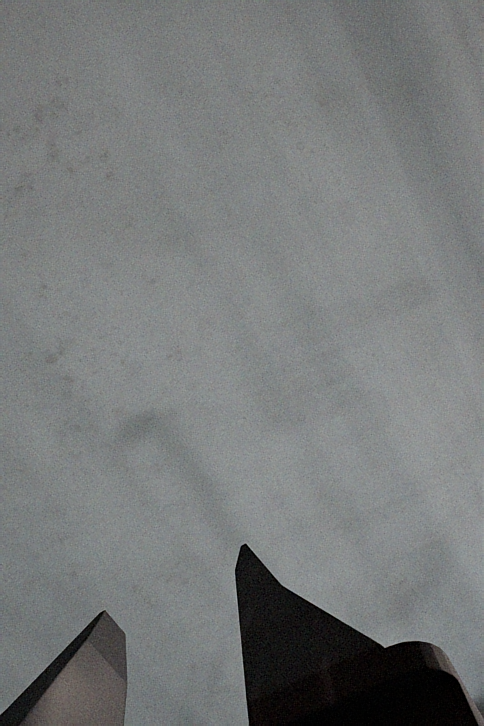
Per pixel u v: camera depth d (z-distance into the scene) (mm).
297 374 363
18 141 285
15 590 347
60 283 309
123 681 167
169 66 296
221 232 327
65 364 321
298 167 330
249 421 362
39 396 321
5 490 329
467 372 401
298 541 397
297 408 370
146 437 345
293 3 305
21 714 135
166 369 338
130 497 352
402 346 380
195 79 302
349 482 396
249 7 300
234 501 374
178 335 335
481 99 351
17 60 276
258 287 341
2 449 323
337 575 415
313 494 390
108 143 298
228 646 404
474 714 86
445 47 336
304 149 328
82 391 327
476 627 473
